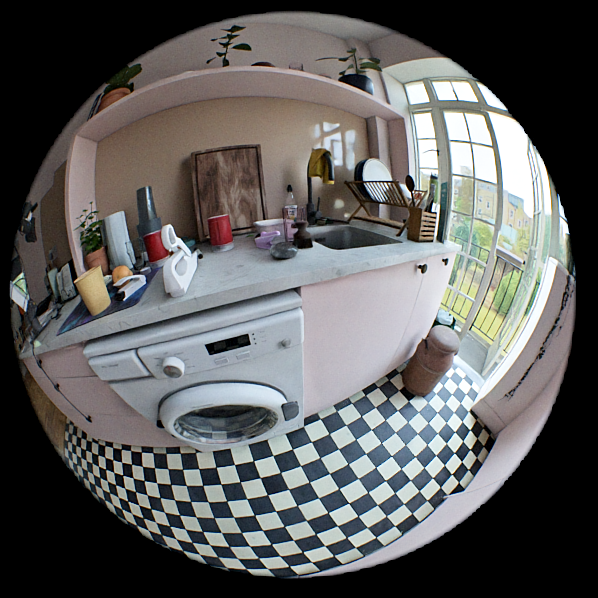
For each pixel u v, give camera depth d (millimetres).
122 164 419
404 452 556
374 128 741
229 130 588
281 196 871
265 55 303
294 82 403
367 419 799
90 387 257
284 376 483
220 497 399
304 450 684
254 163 685
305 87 449
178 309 294
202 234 719
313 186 903
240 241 667
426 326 930
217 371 380
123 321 248
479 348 995
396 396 890
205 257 519
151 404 348
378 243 749
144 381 309
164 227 258
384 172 789
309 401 715
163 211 664
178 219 718
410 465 471
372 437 694
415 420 707
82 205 315
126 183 489
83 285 200
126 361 254
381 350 752
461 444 418
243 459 629
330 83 394
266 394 441
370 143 842
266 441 735
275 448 699
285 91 488
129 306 276
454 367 940
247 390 409
